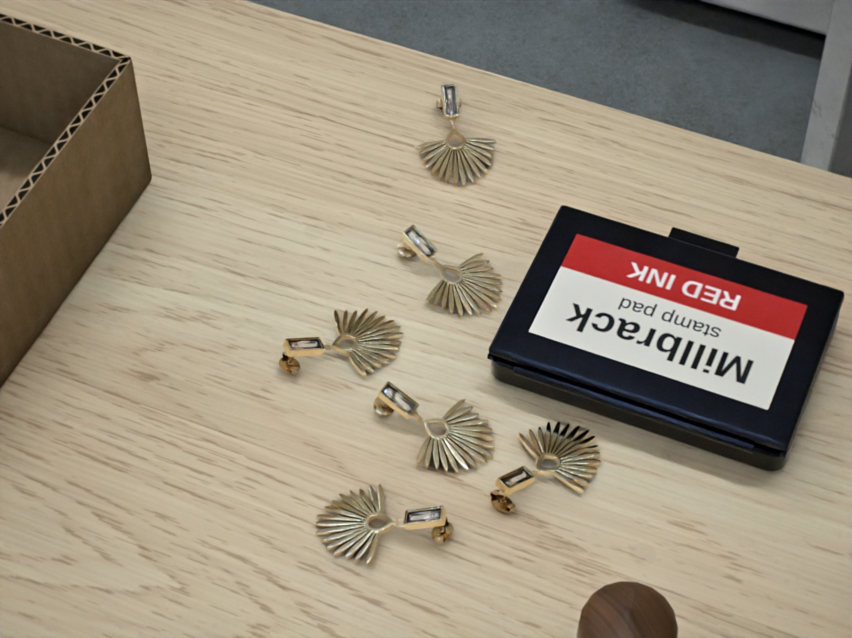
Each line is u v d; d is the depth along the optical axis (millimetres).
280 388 637
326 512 607
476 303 658
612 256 649
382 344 646
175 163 700
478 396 635
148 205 687
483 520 605
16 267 619
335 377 640
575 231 657
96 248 668
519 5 2071
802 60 2017
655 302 637
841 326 652
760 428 606
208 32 743
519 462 619
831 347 647
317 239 677
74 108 678
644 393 614
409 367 642
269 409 632
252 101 720
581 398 625
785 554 597
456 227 681
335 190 692
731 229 680
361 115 715
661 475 615
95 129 639
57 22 746
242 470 617
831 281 665
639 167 698
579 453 618
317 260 671
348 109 717
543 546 599
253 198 689
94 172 648
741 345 626
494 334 651
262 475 616
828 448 621
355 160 701
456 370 641
